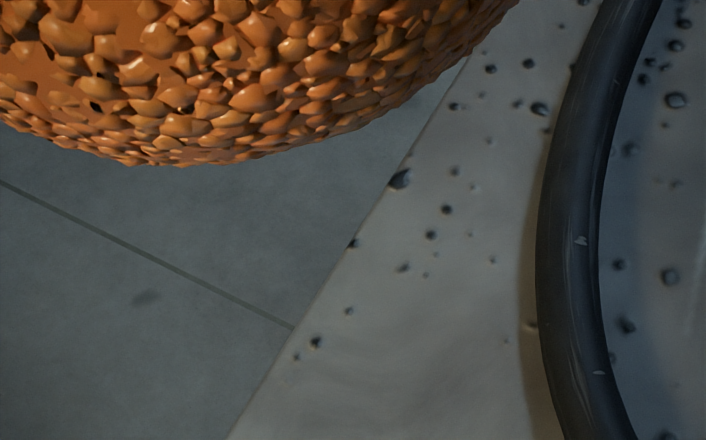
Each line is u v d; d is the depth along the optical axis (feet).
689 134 0.850
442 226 0.835
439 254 0.824
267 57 0.188
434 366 0.781
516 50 0.908
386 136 4.404
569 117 0.822
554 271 0.762
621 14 0.860
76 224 4.367
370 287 0.817
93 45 0.183
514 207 0.836
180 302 4.144
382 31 0.193
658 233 0.812
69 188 4.456
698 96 0.866
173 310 4.131
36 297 4.226
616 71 0.839
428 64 0.216
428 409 0.766
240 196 4.344
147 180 4.432
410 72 0.210
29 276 4.275
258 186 4.358
